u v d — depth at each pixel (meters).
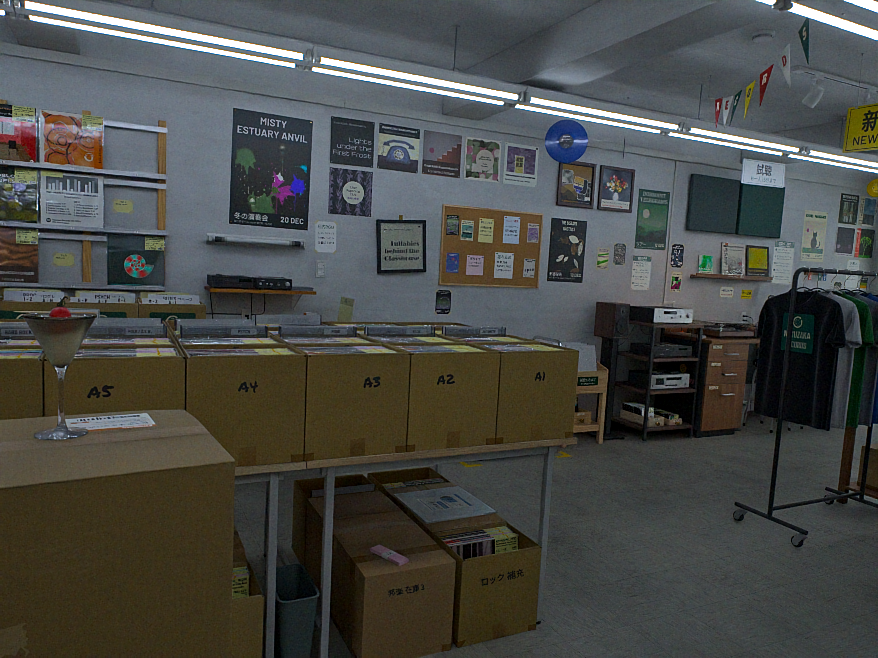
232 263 4.206
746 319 6.384
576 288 5.436
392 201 4.635
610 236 5.529
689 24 2.791
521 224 5.115
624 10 3.015
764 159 5.866
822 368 3.324
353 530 2.504
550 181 5.200
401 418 2.129
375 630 2.184
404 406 2.129
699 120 4.322
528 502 3.832
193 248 4.092
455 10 3.387
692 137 4.552
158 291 4.005
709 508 3.889
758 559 3.215
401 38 3.855
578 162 5.272
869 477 4.034
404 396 2.125
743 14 2.656
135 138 3.880
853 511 3.966
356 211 4.524
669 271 5.869
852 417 3.436
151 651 0.877
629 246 5.632
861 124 3.706
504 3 3.264
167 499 0.865
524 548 2.546
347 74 3.443
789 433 5.917
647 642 2.440
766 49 3.721
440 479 3.191
